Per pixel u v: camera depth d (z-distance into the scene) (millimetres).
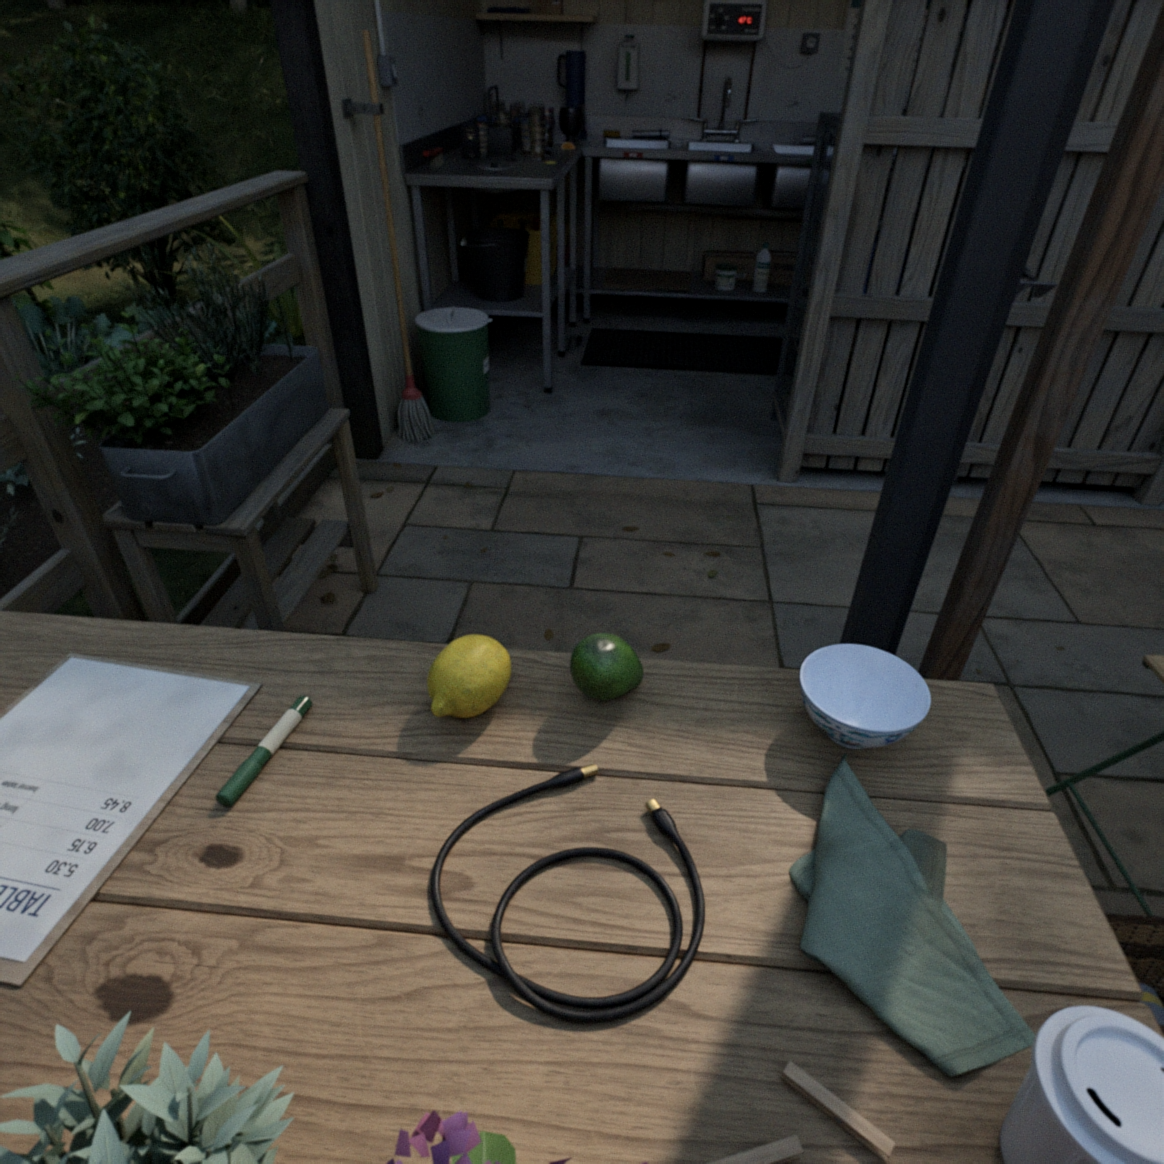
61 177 3901
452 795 683
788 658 2066
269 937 572
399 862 626
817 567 2428
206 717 746
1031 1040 522
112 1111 348
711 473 2930
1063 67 1115
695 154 3846
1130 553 2536
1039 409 1318
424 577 2345
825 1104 480
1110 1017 424
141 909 587
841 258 2440
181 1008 529
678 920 583
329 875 615
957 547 2542
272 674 805
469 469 2919
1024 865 636
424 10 3155
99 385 1375
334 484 2800
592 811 672
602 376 3739
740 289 4386
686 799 685
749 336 4284
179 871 615
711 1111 485
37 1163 332
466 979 550
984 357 1394
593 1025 526
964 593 1557
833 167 2276
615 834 653
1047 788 1630
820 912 571
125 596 1687
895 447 1555
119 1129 366
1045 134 1165
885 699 761
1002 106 1156
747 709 779
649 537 2549
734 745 739
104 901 598
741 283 4495
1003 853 645
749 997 544
